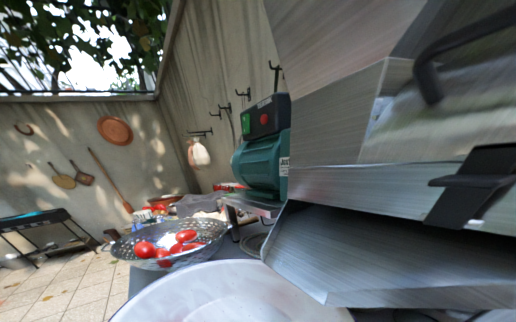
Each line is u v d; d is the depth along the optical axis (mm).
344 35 132
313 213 291
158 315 268
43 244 2248
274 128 284
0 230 1727
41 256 2316
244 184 443
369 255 178
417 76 109
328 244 210
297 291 260
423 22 110
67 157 1885
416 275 145
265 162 322
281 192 330
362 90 146
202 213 850
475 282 128
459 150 119
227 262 313
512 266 131
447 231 180
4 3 1355
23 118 1618
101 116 1816
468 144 115
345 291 124
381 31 118
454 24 118
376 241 193
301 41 152
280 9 145
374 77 136
